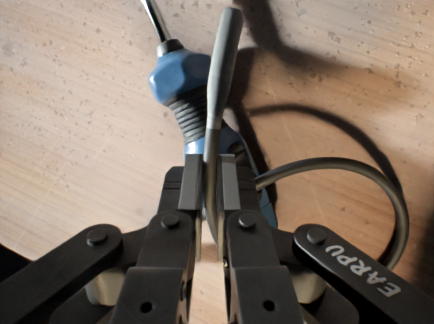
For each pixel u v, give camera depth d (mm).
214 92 120
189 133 154
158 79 147
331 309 95
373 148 158
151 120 185
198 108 151
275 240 98
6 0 194
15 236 226
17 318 68
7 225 226
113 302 93
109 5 179
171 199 112
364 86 154
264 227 95
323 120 162
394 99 152
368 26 150
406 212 153
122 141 192
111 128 192
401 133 154
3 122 211
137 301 67
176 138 183
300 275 91
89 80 190
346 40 153
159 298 68
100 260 83
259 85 166
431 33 144
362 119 157
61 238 216
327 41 155
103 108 191
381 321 74
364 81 154
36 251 223
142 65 180
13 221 224
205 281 195
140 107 185
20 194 218
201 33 169
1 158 217
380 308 74
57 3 186
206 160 126
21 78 201
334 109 160
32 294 73
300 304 96
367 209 164
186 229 93
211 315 198
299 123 165
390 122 154
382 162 158
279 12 158
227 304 95
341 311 94
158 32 156
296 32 158
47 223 217
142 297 68
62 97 197
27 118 206
